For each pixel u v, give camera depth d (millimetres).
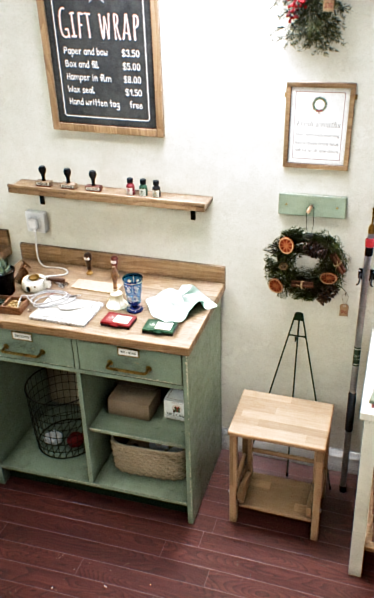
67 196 2642
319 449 2473
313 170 2432
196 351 2497
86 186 2645
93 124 2581
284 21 2234
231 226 2627
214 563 2622
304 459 2770
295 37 2247
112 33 2401
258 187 2521
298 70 2291
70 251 2876
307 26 2151
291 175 2464
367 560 2626
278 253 2513
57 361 2579
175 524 2786
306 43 2246
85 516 2835
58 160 2711
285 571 2587
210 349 2703
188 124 2486
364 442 2269
